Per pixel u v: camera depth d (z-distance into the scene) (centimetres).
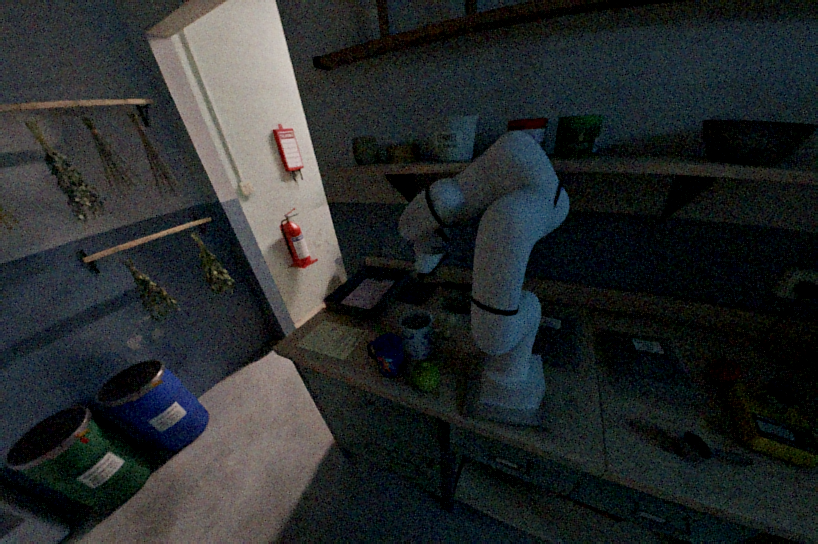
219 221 169.0
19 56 87.4
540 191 33.6
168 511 122.0
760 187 55.2
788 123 36.4
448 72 71.9
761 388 57.3
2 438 103.0
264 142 189.0
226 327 191.8
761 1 39.8
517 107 69.7
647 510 50.7
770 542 66.1
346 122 93.8
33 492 113.8
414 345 73.9
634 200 69.4
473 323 43.5
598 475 49.7
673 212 61.4
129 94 120.2
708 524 44.9
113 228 126.8
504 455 62.9
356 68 81.7
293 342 89.2
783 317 62.6
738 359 65.4
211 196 157.3
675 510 46.9
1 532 91.8
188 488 131.0
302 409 168.0
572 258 86.0
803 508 37.3
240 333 202.7
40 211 103.3
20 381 106.3
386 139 91.1
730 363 58.3
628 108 59.4
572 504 99.0
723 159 46.6
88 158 113.1
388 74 78.8
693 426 52.5
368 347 74.3
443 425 71.4
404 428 83.8
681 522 48.0
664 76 53.2
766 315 66.4
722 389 58.7
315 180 238.8
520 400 57.5
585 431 54.8
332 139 100.2
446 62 70.7
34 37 89.2
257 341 217.7
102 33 105.9
